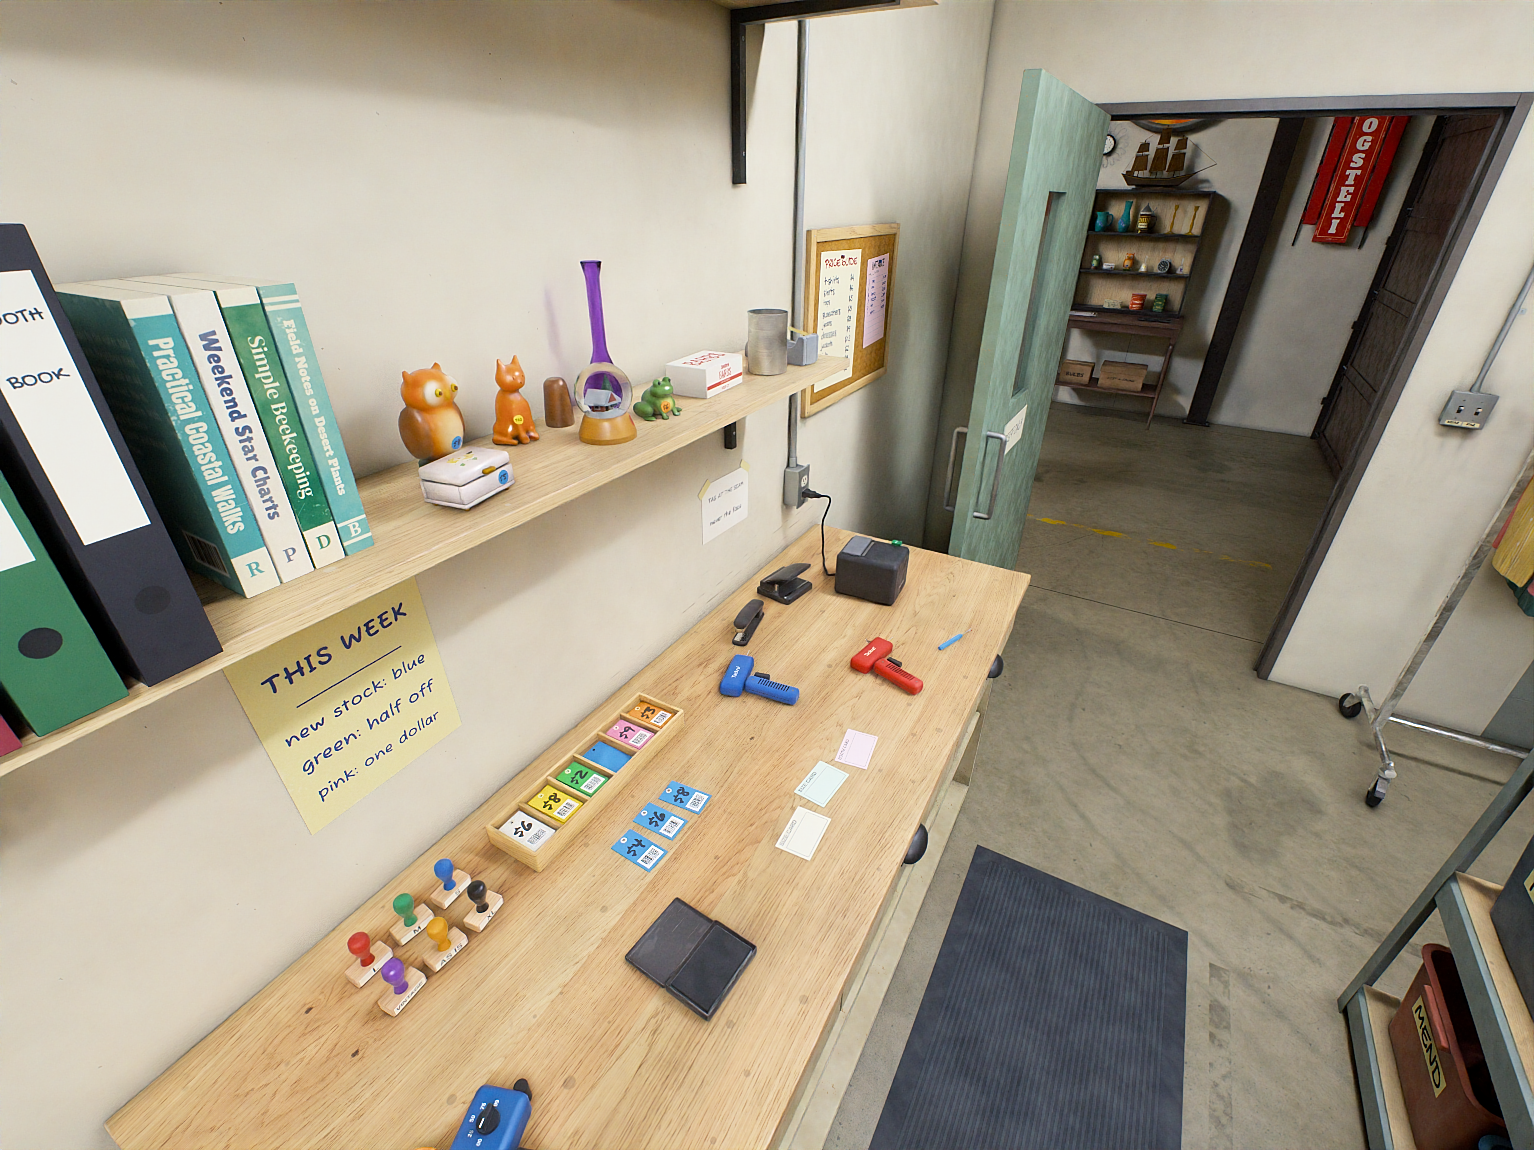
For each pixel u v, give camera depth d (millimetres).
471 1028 828
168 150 586
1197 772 2413
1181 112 2235
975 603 1707
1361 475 2412
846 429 2146
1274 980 1764
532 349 992
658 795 1156
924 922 1909
